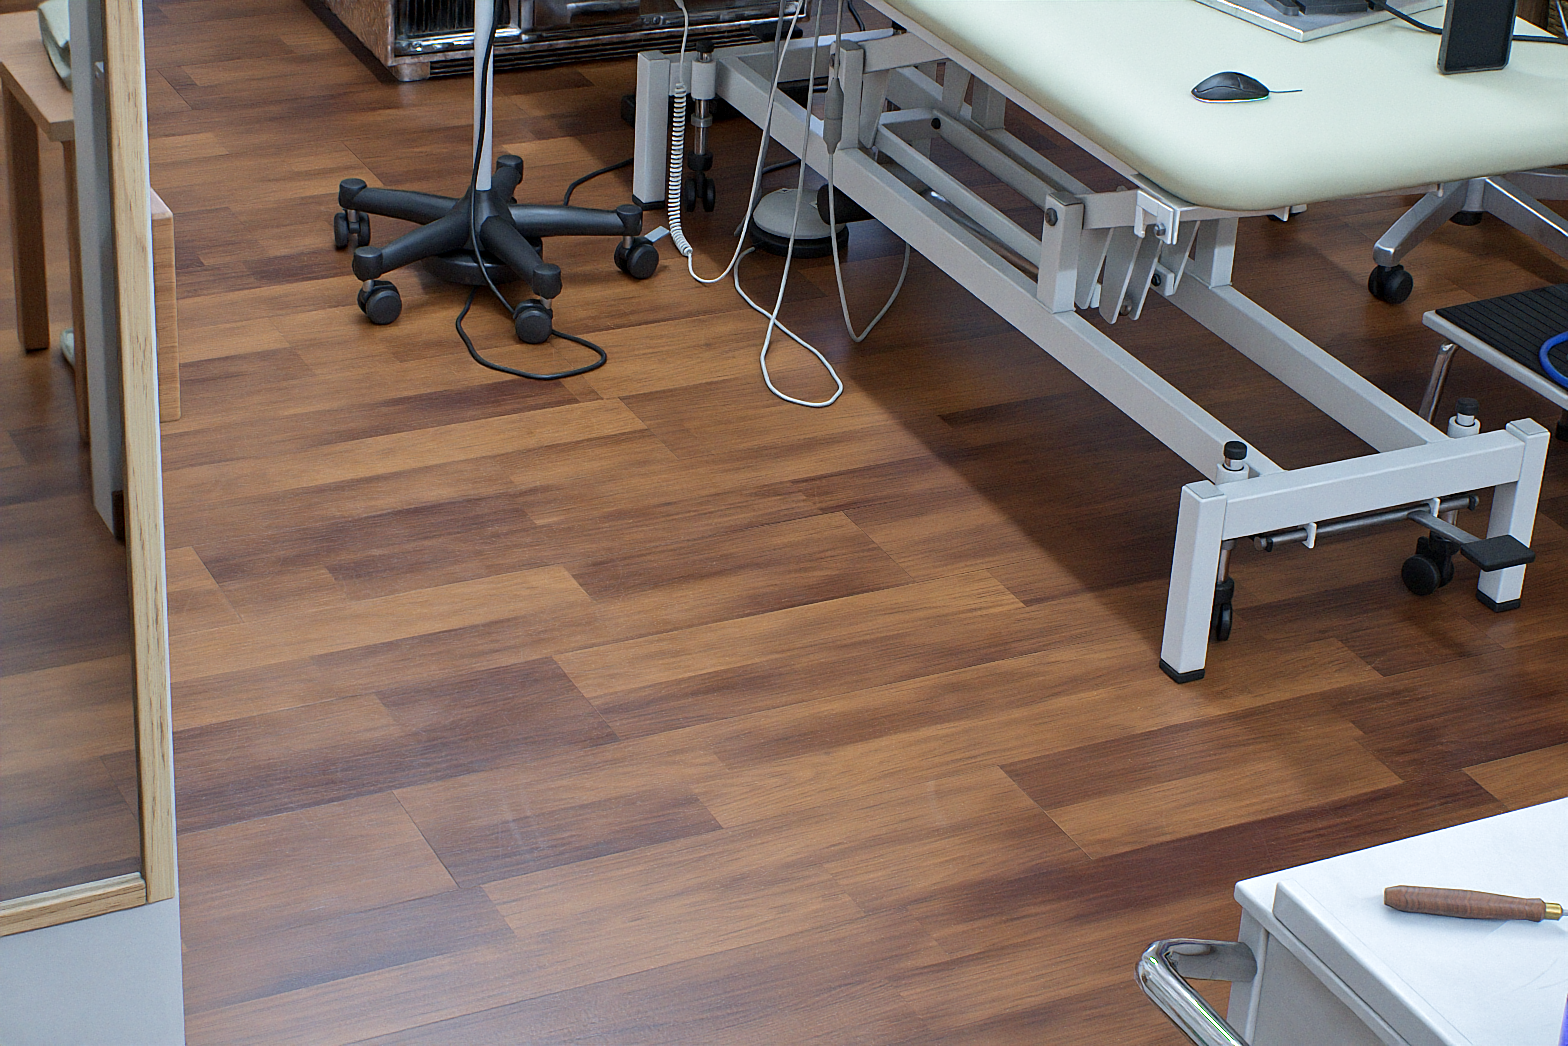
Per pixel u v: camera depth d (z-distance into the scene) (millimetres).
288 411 4110
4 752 2317
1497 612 3818
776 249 4632
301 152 4884
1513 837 1798
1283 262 4719
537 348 4317
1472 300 4634
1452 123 3412
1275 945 1733
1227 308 4027
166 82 5113
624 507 3930
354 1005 3021
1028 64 3558
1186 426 3727
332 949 3097
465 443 4058
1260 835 3364
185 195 4712
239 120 4986
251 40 5303
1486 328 3984
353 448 4029
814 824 3336
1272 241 4787
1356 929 1710
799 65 4764
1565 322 4014
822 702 3551
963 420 4195
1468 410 3712
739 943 3143
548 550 3823
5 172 2121
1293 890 1700
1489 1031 1637
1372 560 3916
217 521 3841
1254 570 3877
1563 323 4008
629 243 4511
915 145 4923
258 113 5017
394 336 4325
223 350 4258
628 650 3627
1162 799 3415
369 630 3635
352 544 3810
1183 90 3416
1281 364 3941
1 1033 2449
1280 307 4574
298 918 3139
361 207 4514
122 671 2332
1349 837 3370
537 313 4304
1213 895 3261
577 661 3600
